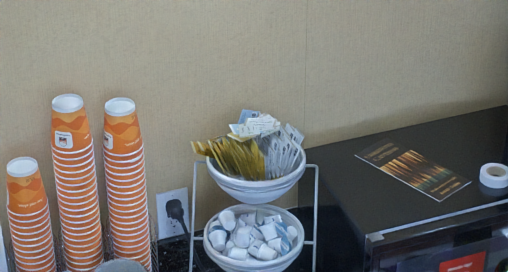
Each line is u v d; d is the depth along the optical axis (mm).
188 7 2072
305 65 2243
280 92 2254
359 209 2097
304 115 2308
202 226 2357
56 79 2043
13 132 2066
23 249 2087
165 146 2214
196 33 2107
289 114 2292
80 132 2001
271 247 2103
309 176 2250
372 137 2321
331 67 2271
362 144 2297
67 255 2157
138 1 2026
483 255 2137
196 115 2204
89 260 2151
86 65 2052
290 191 2401
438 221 2072
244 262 2065
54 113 1985
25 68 2008
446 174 2196
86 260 2148
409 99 2396
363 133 2396
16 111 2045
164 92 2148
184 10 2072
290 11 2163
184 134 2217
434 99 2424
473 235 2097
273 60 2207
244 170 2098
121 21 2033
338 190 2153
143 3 2032
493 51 2418
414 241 2040
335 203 2141
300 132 2178
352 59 2282
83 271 2162
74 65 2043
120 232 2157
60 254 2119
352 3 2210
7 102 2029
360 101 2347
